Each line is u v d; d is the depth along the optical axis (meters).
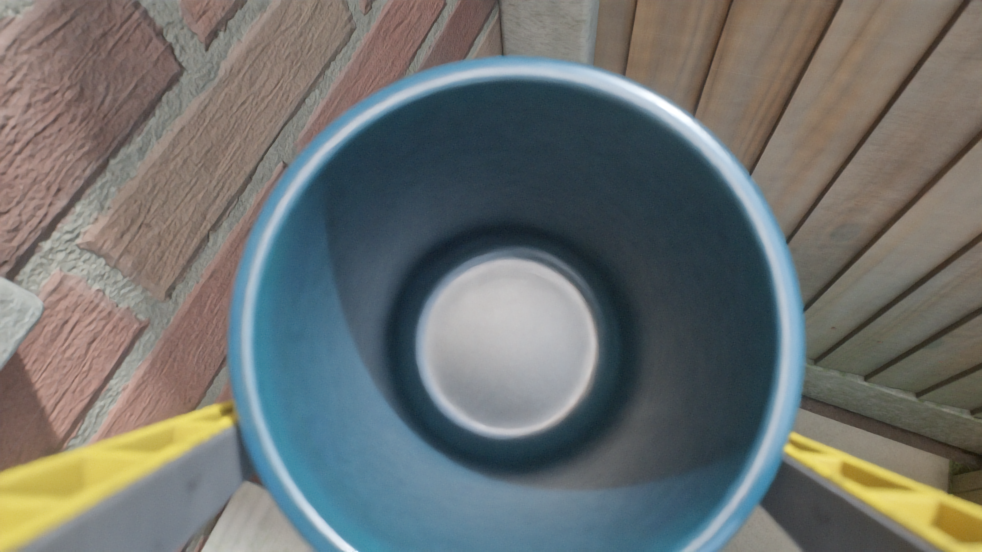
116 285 0.273
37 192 0.225
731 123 0.673
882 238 0.733
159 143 0.271
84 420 0.279
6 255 0.222
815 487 0.071
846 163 0.658
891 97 0.574
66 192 0.236
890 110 0.575
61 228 0.239
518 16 0.611
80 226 0.246
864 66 0.552
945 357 0.914
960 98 0.543
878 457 1.152
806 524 0.073
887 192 0.675
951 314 0.823
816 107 0.608
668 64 0.636
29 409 0.250
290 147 0.362
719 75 0.618
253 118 0.324
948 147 0.596
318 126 0.383
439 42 0.511
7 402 0.240
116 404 0.295
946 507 0.063
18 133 0.212
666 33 0.602
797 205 0.753
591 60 0.660
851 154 0.648
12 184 0.216
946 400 1.025
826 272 0.851
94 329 0.269
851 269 0.809
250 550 0.374
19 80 0.207
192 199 0.300
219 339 0.355
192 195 0.299
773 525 1.112
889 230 0.717
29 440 0.255
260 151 0.337
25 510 0.051
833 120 0.618
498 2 0.612
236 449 0.081
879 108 0.589
